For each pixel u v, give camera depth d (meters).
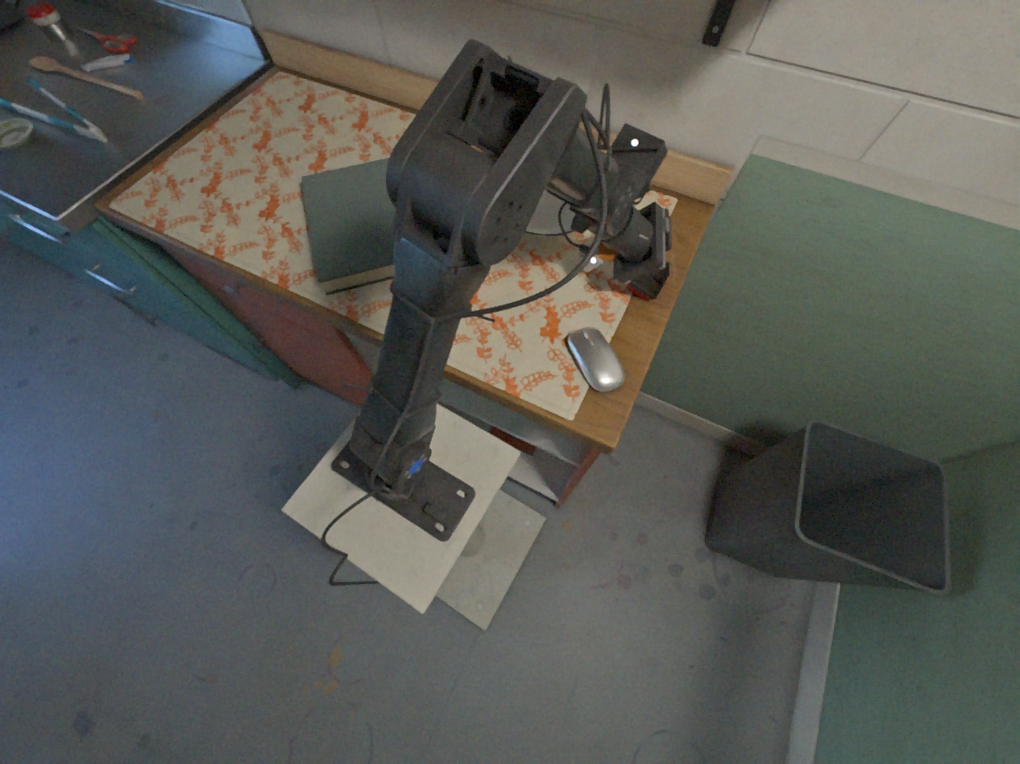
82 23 1.095
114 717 1.174
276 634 1.258
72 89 0.964
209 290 1.074
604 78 0.699
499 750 1.132
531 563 1.335
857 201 0.673
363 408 0.389
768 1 0.535
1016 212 0.591
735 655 1.220
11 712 1.182
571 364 0.630
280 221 0.770
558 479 1.335
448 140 0.265
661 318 0.666
